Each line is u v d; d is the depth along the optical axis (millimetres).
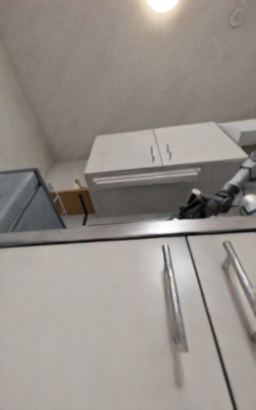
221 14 1262
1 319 284
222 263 307
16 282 328
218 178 1067
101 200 1191
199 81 1513
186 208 582
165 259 277
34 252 373
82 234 379
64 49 1397
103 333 254
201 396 199
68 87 1558
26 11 1269
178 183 1094
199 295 275
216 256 317
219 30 1313
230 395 205
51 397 213
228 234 347
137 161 1089
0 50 1314
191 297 274
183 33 1327
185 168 1028
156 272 309
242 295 267
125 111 1671
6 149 1296
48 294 304
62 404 208
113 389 212
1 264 361
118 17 1280
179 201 1184
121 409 199
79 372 227
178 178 1017
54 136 1832
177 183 1094
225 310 256
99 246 364
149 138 1311
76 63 1451
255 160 718
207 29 1311
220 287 279
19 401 214
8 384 226
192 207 603
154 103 1625
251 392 197
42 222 622
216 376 209
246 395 196
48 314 281
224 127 1242
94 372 225
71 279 319
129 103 1628
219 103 1615
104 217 1276
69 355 240
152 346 237
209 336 237
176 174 1014
